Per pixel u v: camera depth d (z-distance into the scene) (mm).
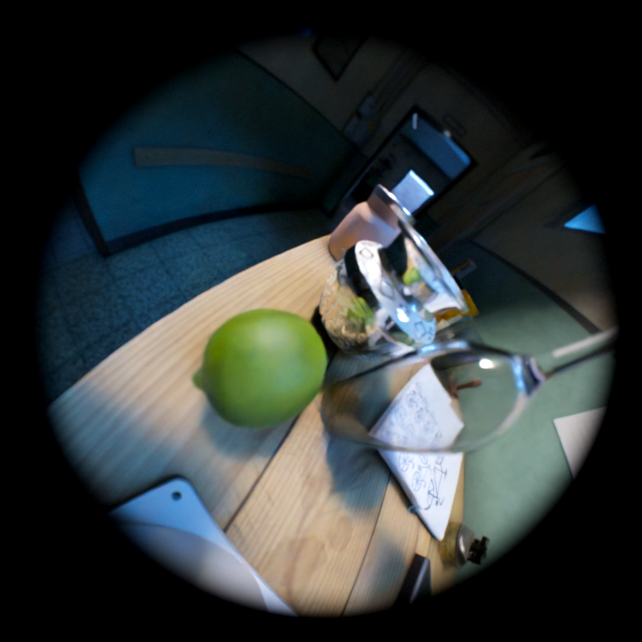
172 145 466
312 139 1126
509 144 886
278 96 592
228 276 1015
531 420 157
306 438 103
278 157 1079
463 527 100
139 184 479
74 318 377
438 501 119
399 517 99
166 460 54
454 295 76
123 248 622
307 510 76
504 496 117
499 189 839
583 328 142
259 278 148
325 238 265
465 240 798
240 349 57
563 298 200
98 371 50
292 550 57
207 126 512
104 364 54
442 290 81
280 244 1487
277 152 1023
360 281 97
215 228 1127
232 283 129
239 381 54
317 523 73
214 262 995
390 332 96
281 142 955
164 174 551
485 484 150
